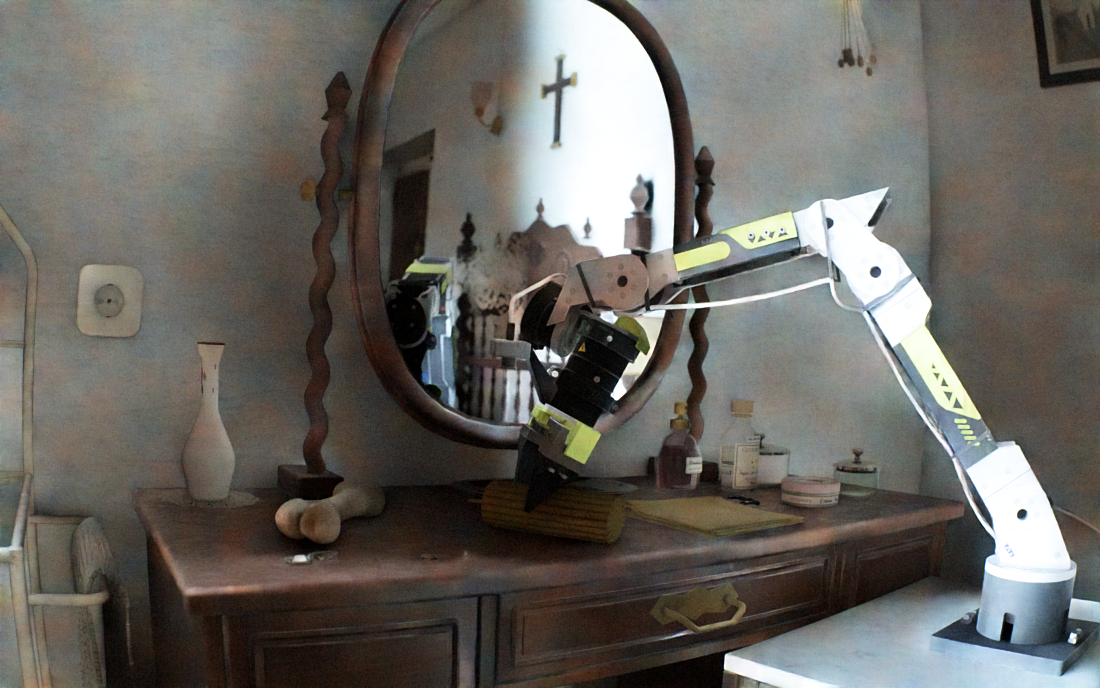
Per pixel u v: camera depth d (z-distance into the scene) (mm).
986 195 1703
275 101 1054
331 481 979
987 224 1702
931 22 1809
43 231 895
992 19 1664
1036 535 685
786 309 1566
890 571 1060
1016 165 1635
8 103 857
